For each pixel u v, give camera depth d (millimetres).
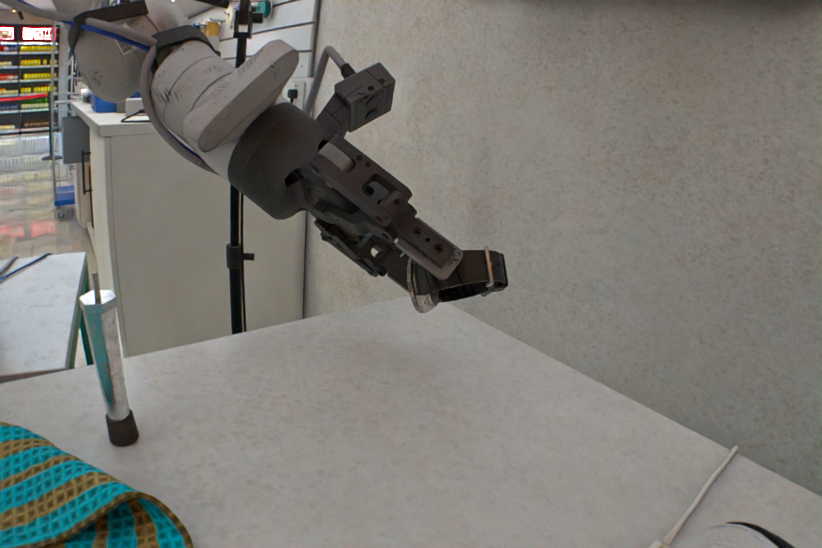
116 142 1064
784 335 567
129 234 1161
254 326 1511
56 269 737
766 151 556
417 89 1059
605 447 309
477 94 932
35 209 3220
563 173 815
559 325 866
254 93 289
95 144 1258
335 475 264
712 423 661
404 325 457
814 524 232
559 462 292
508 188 911
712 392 658
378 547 219
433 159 1053
